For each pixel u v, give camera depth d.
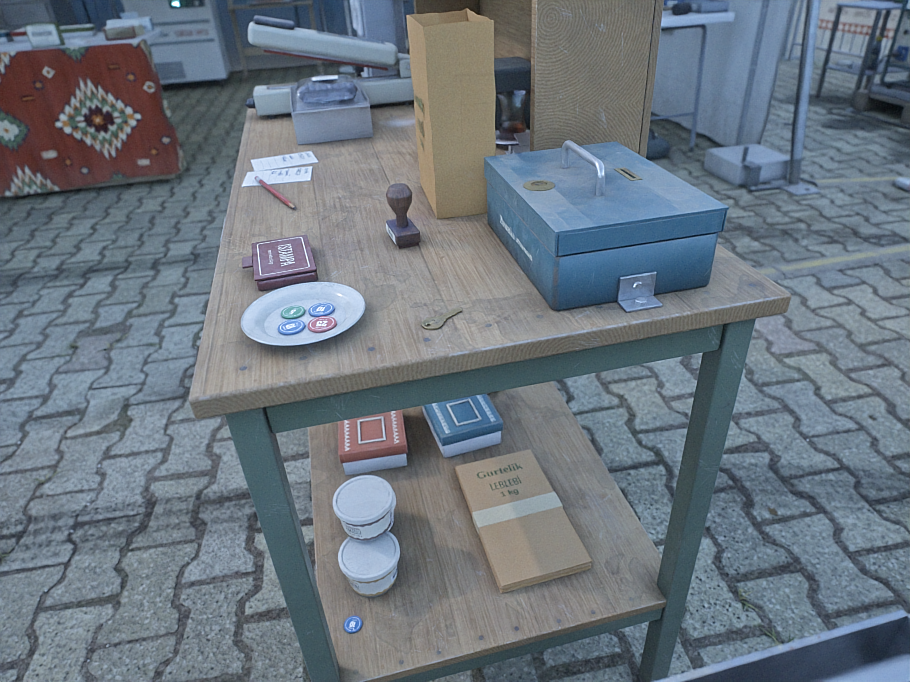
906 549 1.312
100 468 1.630
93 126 3.331
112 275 2.604
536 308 0.642
